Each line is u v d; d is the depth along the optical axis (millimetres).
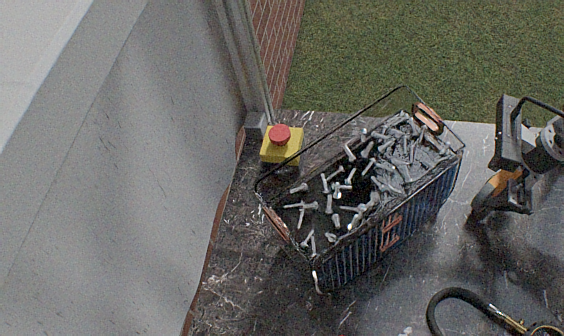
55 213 465
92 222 525
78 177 492
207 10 770
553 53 2038
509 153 668
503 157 663
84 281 519
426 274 782
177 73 683
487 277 765
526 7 2212
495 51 2086
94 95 92
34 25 85
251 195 910
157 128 649
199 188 814
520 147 676
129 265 611
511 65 2031
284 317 776
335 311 770
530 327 687
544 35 2101
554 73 1977
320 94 2083
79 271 509
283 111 1011
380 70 2113
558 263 760
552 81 1956
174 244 724
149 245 651
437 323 738
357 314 763
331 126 972
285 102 2085
